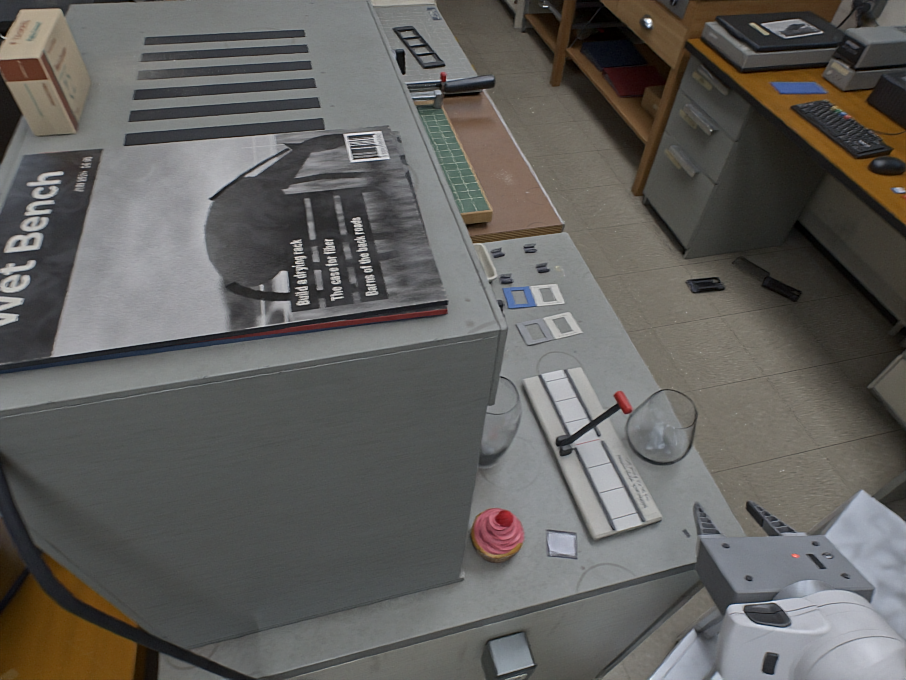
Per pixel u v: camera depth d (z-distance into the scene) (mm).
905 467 1889
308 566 553
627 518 754
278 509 455
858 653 409
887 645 411
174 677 624
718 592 520
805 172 2299
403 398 386
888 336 2275
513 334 972
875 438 1957
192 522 437
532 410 874
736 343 2209
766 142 2128
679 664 1338
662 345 2183
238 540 477
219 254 373
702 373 2104
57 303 338
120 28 608
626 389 909
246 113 509
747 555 532
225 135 483
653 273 2447
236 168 435
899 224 1510
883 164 1622
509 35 3975
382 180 435
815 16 2178
